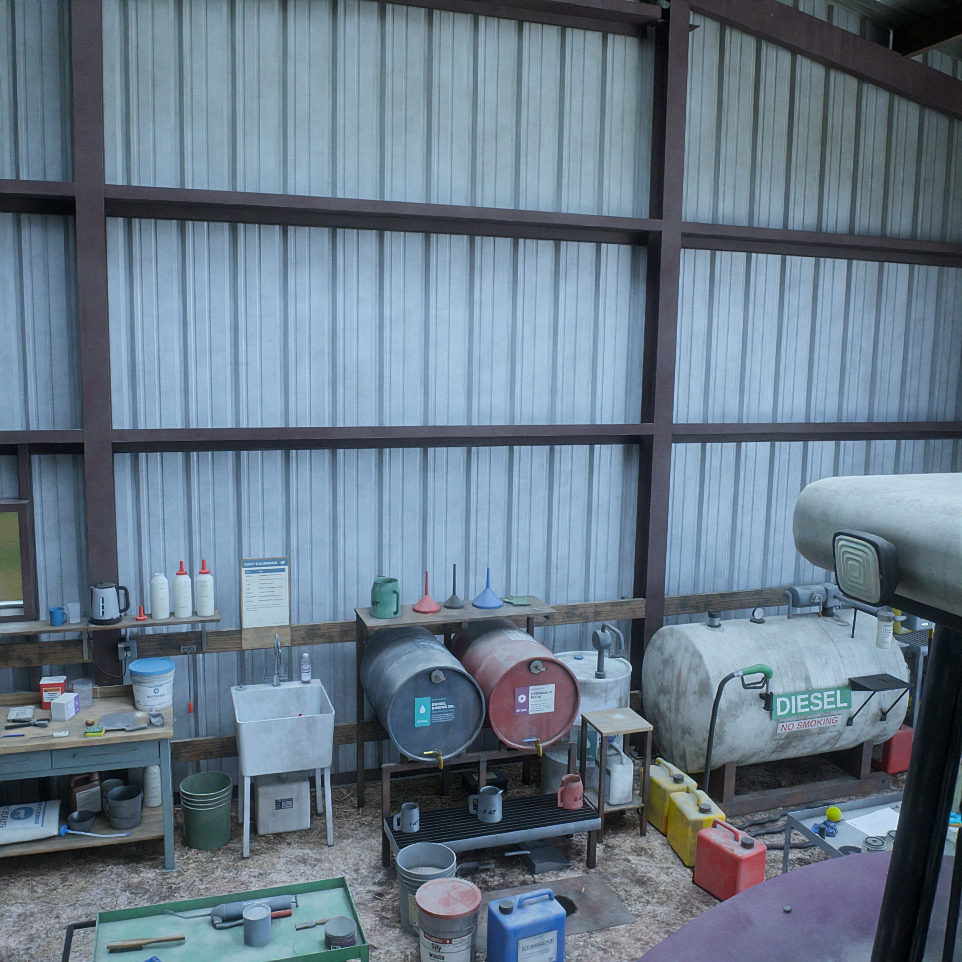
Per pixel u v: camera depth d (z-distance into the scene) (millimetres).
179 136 5470
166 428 5473
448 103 5912
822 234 6698
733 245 6699
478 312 6181
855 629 6283
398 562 6251
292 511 5976
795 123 6724
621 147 6331
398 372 6064
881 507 1309
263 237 5676
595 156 6309
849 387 7207
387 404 6074
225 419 5762
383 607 5648
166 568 5778
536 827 5212
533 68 6053
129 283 5502
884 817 4348
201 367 5672
